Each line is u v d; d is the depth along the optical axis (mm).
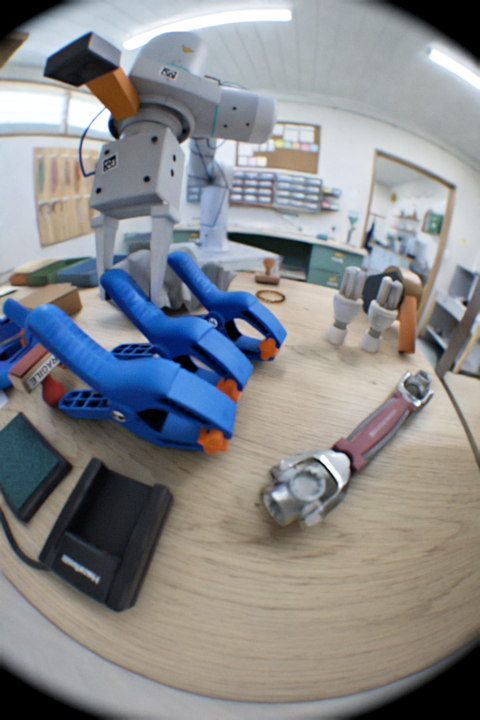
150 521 96
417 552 76
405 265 2923
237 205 2178
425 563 65
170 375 128
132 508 112
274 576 88
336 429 185
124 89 73
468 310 216
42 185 978
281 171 1808
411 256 2849
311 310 397
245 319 228
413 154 1114
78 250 1643
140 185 141
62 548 68
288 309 392
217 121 200
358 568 82
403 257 2862
